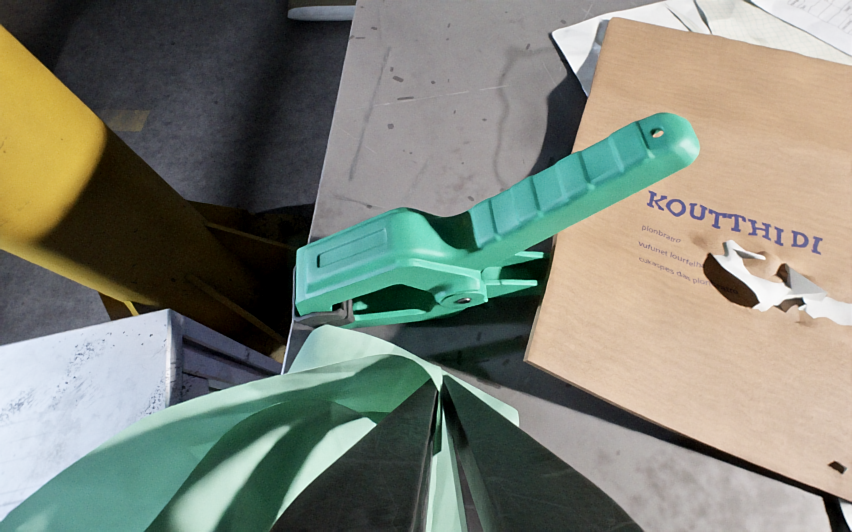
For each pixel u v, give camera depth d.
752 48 0.302
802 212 0.246
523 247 0.161
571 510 0.060
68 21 1.569
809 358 0.211
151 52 1.487
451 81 0.306
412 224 0.159
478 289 0.176
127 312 0.912
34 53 1.501
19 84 0.436
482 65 0.312
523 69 0.309
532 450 0.076
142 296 0.726
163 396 0.252
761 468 0.198
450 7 0.339
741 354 0.210
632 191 0.131
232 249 0.895
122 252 0.618
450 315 0.224
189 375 0.284
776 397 0.202
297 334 0.231
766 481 0.196
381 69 0.313
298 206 1.204
